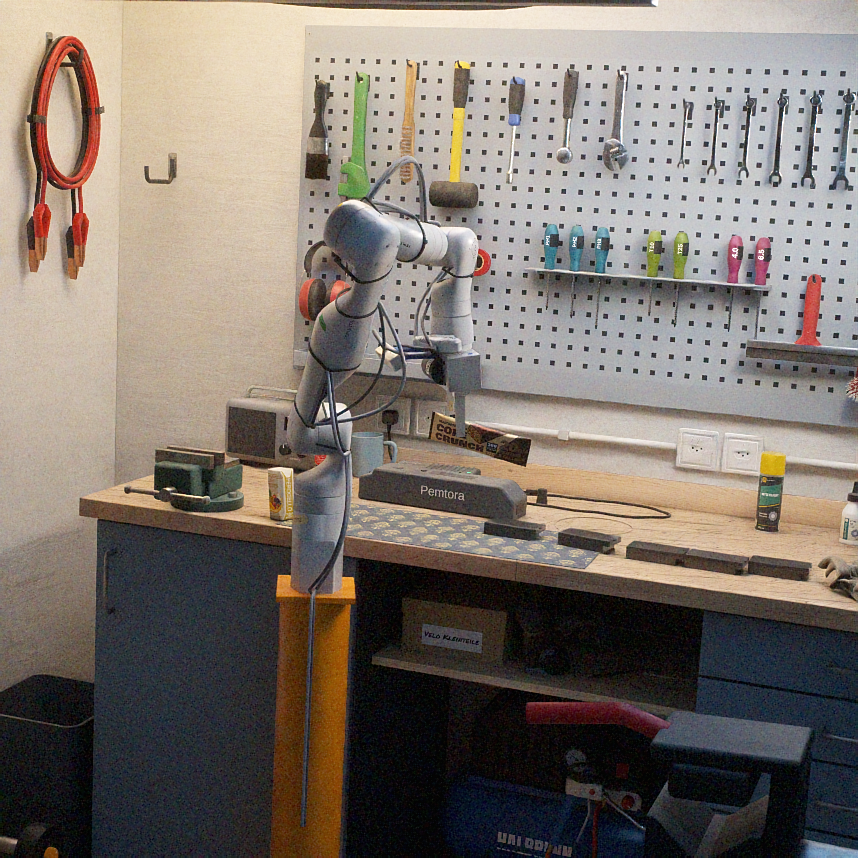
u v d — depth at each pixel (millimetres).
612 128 3211
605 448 3368
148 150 3677
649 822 1118
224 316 3665
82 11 3498
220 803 3145
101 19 3572
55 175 3362
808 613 2604
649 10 3201
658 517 3198
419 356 2656
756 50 3117
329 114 3475
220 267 3650
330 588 2636
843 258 3112
